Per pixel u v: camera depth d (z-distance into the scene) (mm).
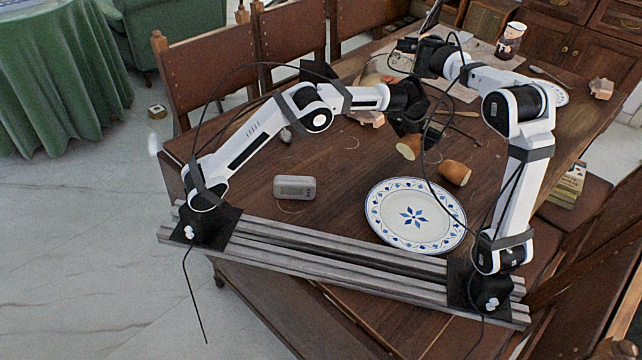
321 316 910
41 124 1969
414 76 884
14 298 1615
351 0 1730
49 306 1601
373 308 856
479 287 793
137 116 2475
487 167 1201
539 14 2464
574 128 1370
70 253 1773
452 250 977
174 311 1617
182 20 2580
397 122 1042
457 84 1521
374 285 852
